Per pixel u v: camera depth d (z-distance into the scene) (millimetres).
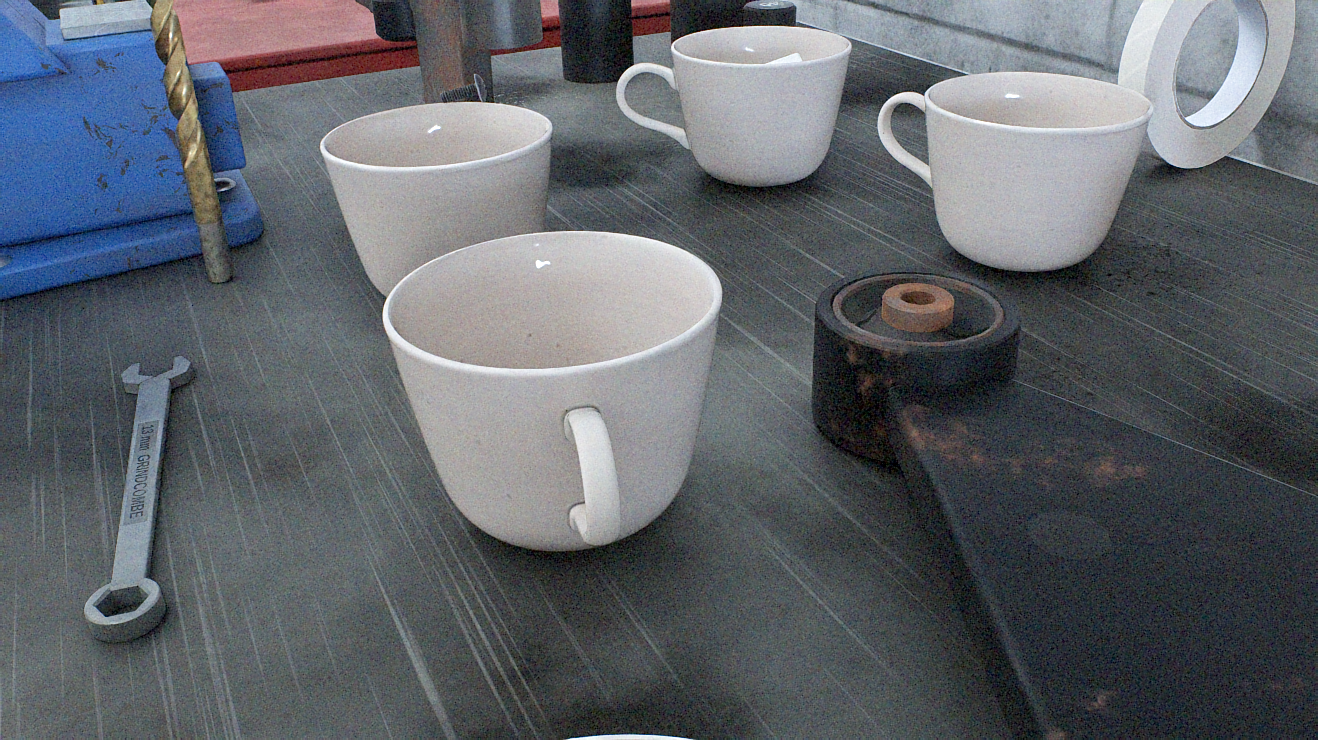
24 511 385
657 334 387
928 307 388
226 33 1044
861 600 333
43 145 552
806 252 569
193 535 370
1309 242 563
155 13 494
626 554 355
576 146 740
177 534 371
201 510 383
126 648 322
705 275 358
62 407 450
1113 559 289
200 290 549
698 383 336
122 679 311
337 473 401
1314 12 647
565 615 331
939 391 368
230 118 606
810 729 289
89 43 544
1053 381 445
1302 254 550
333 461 408
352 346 490
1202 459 328
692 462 401
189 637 326
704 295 357
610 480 284
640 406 317
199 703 302
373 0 718
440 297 372
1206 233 577
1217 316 492
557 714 296
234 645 323
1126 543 294
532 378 301
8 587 348
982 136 496
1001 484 320
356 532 370
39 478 403
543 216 517
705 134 640
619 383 308
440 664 314
